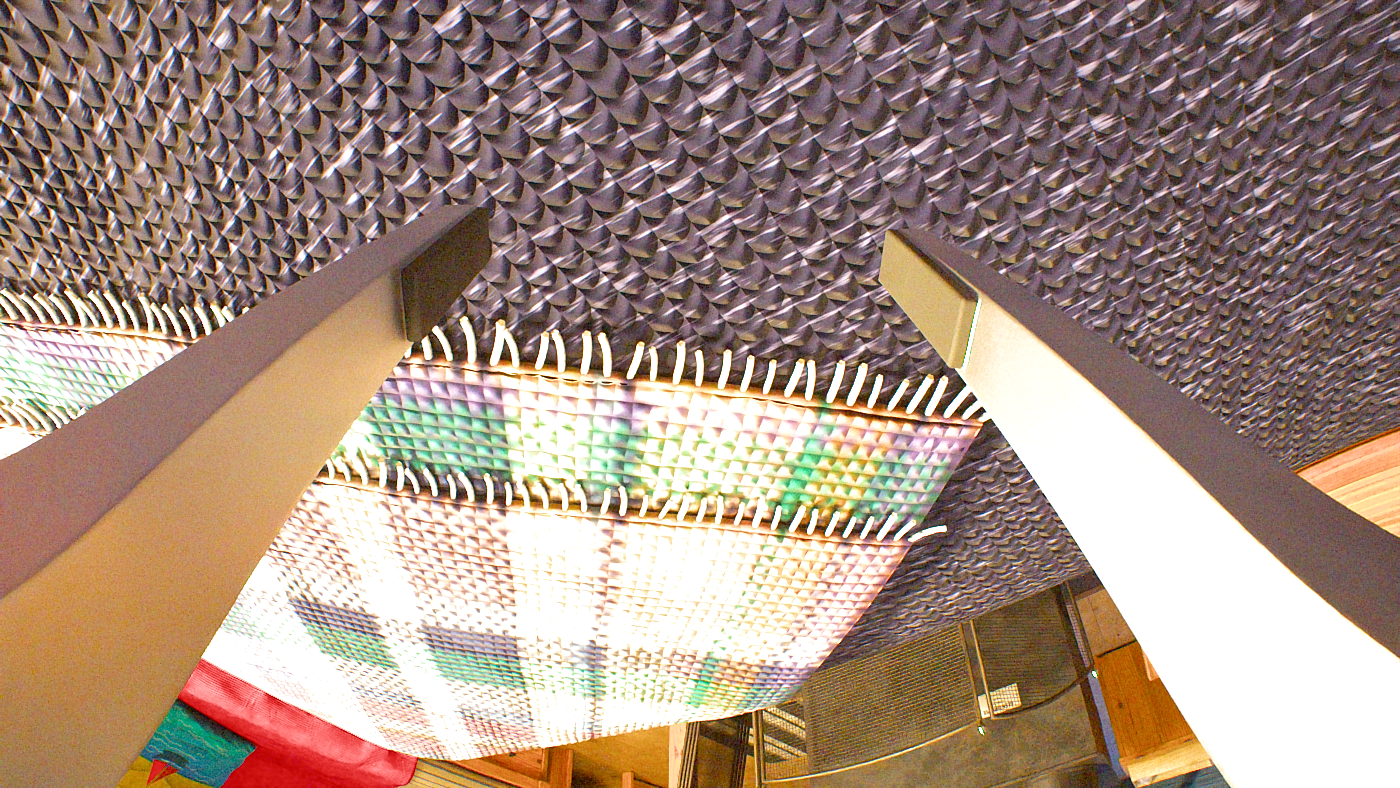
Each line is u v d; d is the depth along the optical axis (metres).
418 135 0.209
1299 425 0.304
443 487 0.323
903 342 0.268
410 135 0.208
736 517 0.329
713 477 0.312
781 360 0.274
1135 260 0.237
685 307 0.257
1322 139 0.195
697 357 0.264
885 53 0.191
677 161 0.217
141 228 0.225
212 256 0.236
